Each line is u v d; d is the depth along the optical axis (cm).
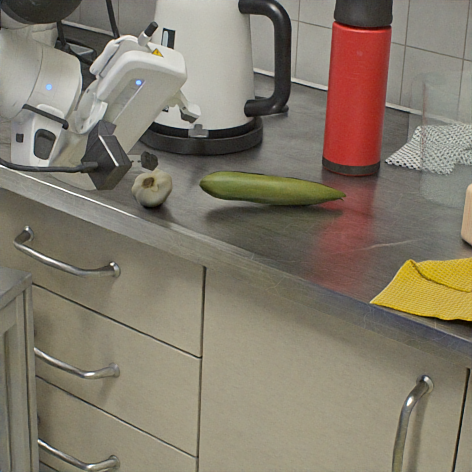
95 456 161.4
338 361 128.5
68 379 160.1
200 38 152.4
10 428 154.8
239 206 140.6
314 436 134.0
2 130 162.5
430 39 172.9
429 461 124.4
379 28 145.2
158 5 155.2
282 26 151.5
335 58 147.3
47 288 157.2
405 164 155.8
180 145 156.0
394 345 123.0
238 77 156.2
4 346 149.4
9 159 151.9
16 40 119.0
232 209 139.7
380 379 125.5
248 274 127.7
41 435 168.2
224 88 155.2
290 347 132.4
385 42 145.7
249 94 159.0
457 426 120.8
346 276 124.1
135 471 156.7
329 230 135.2
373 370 125.7
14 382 150.6
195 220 136.1
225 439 143.6
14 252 159.6
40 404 166.1
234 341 137.7
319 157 158.0
